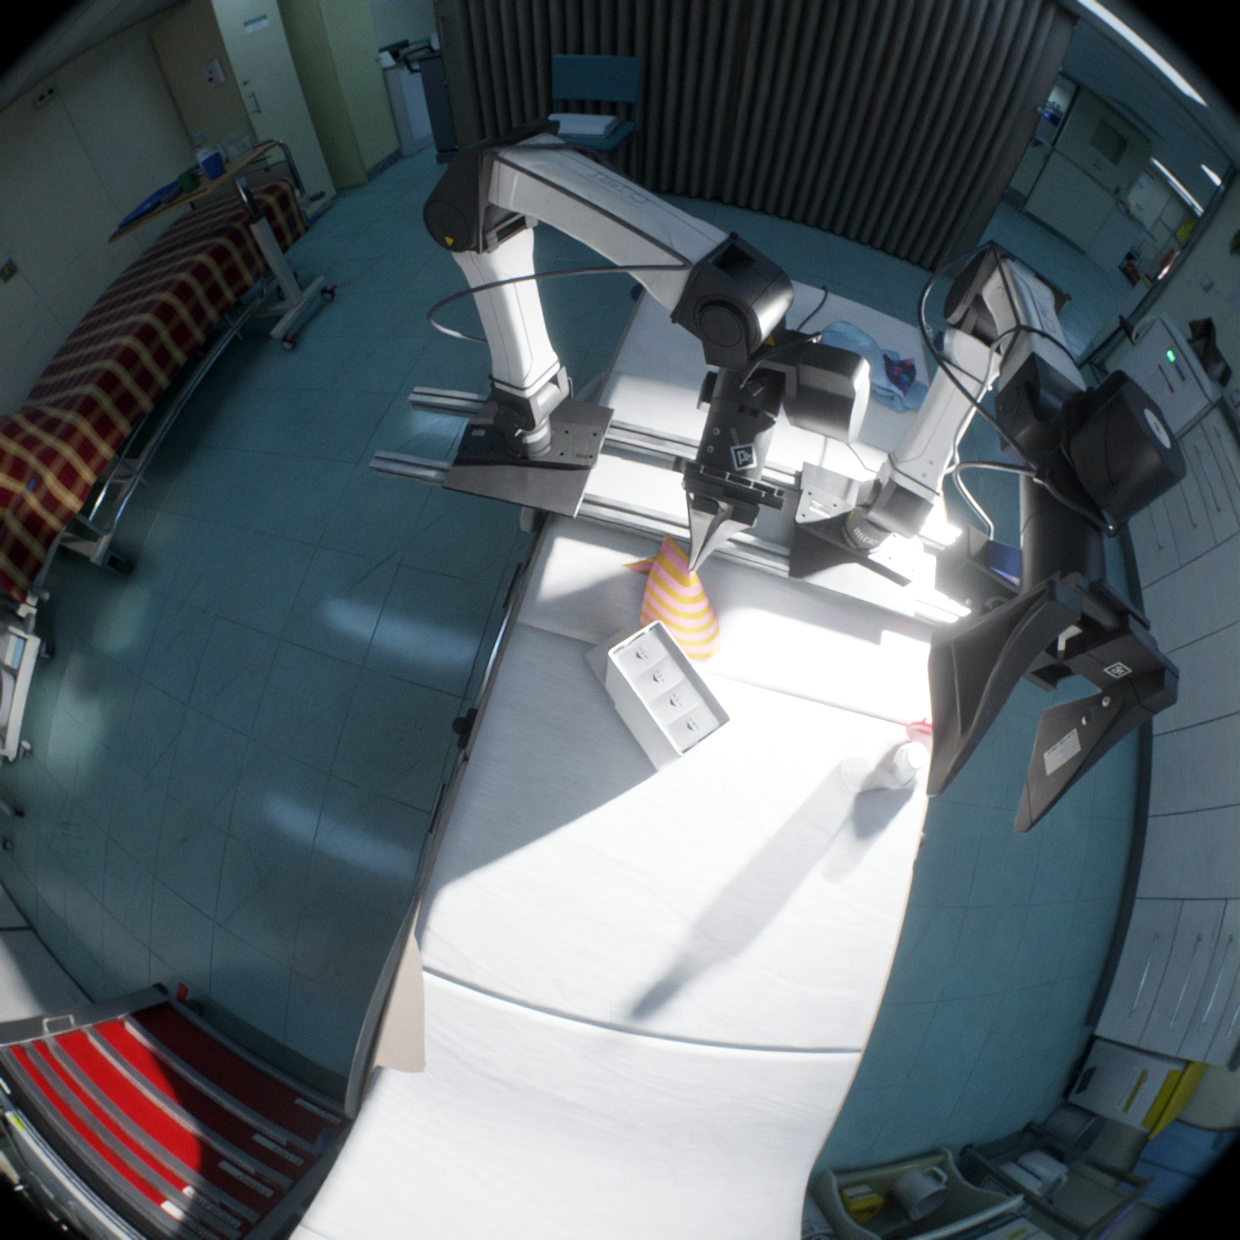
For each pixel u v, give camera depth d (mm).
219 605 1286
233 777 1131
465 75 1353
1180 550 985
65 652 1228
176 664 1226
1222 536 746
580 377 1523
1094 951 902
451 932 511
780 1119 403
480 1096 418
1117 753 1127
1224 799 595
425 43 1768
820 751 601
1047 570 189
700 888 544
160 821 1073
